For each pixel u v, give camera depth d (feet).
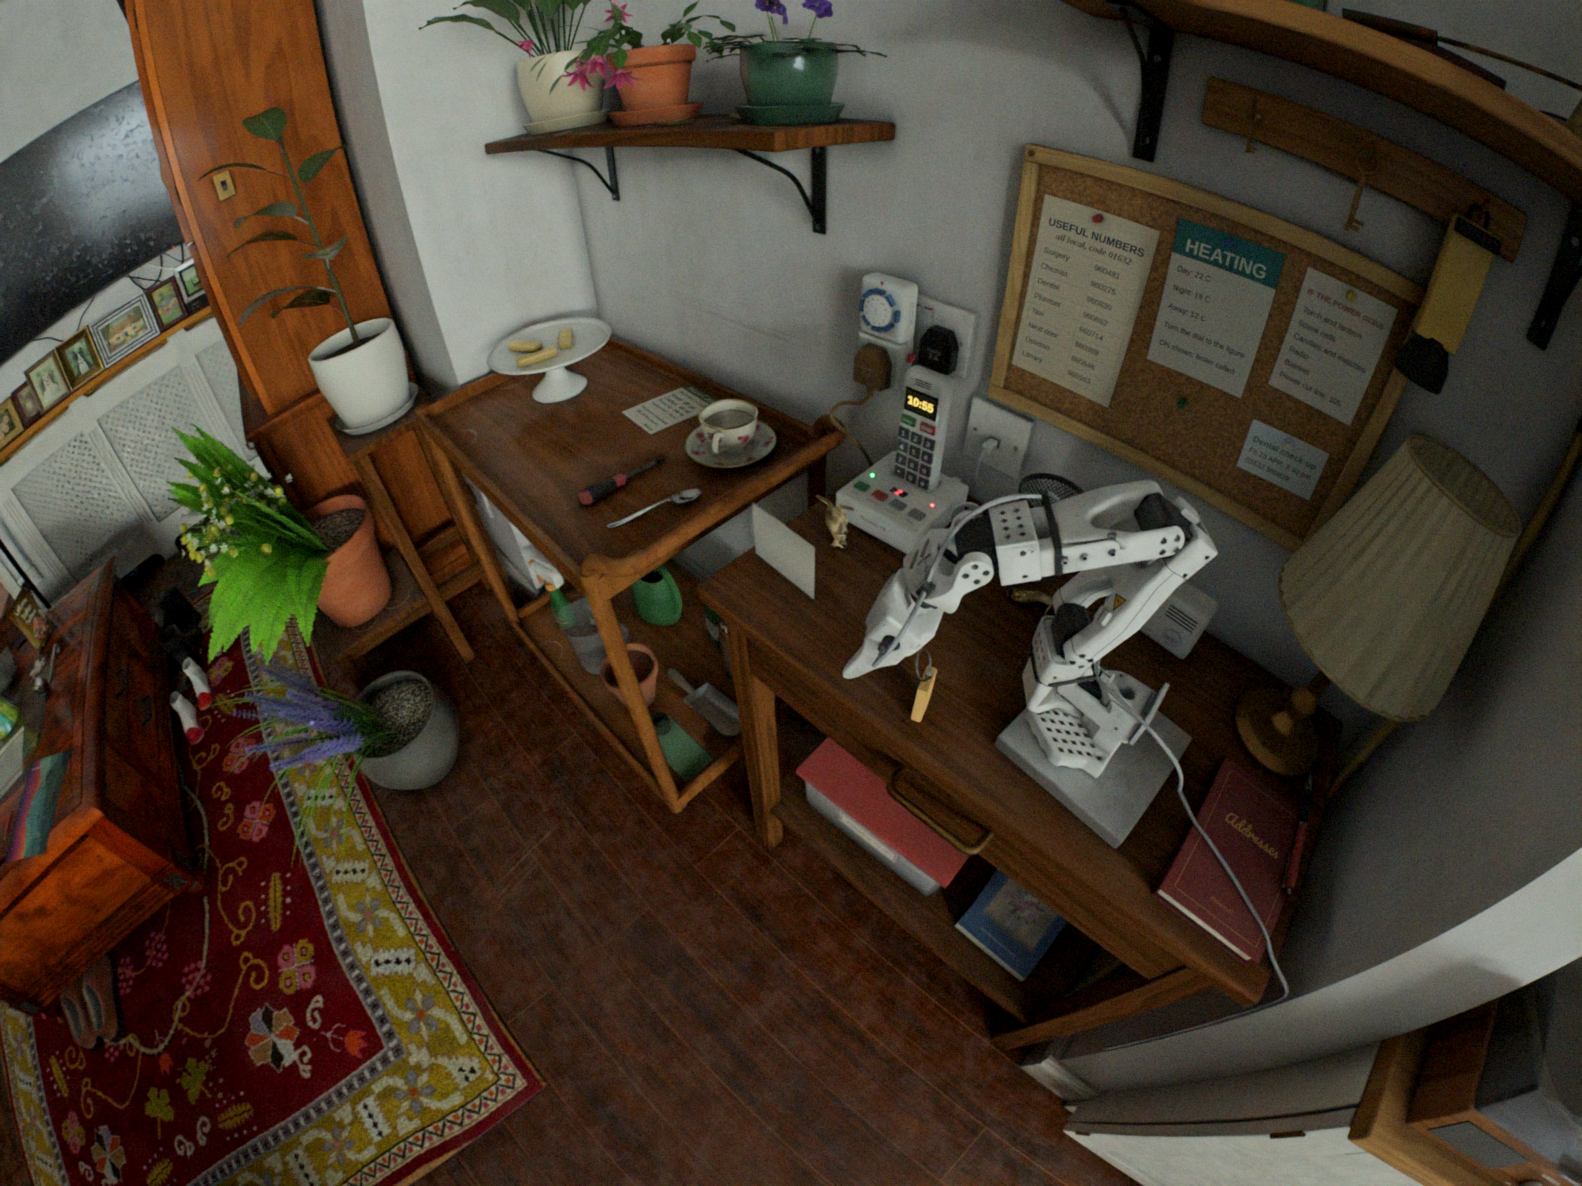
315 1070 2.676
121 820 2.659
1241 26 0.772
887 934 3.583
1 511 4.233
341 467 4.338
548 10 2.122
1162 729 1.705
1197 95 1.178
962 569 1.297
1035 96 1.525
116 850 2.589
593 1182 2.486
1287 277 1.278
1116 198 1.534
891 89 1.844
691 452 2.966
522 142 2.571
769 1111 2.836
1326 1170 0.955
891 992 3.320
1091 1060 2.298
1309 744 1.602
